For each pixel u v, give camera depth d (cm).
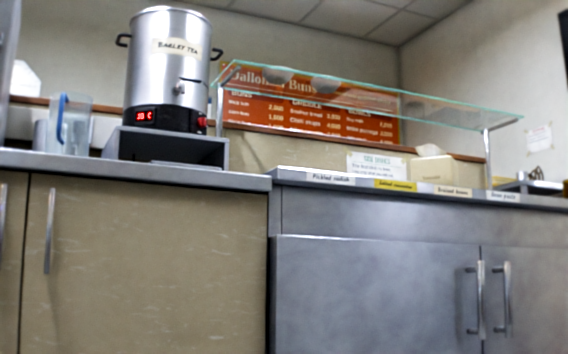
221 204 132.3
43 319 112.5
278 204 139.6
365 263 140.5
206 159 171.7
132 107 155.1
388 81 499.5
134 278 121.5
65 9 398.2
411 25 468.3
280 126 448.2
